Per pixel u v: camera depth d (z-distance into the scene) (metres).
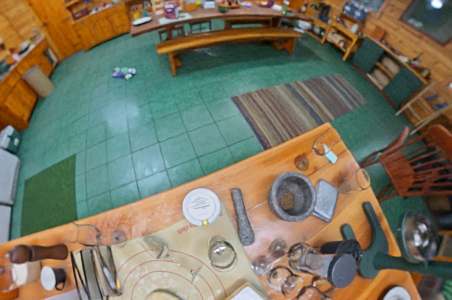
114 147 1.502
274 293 0.278
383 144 1.516
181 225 0.368
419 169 0.922
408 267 0.158
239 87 1.904
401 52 1.509
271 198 0.325
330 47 2.902
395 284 0.217
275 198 0.318
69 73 2.430
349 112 1.771
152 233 0.356
